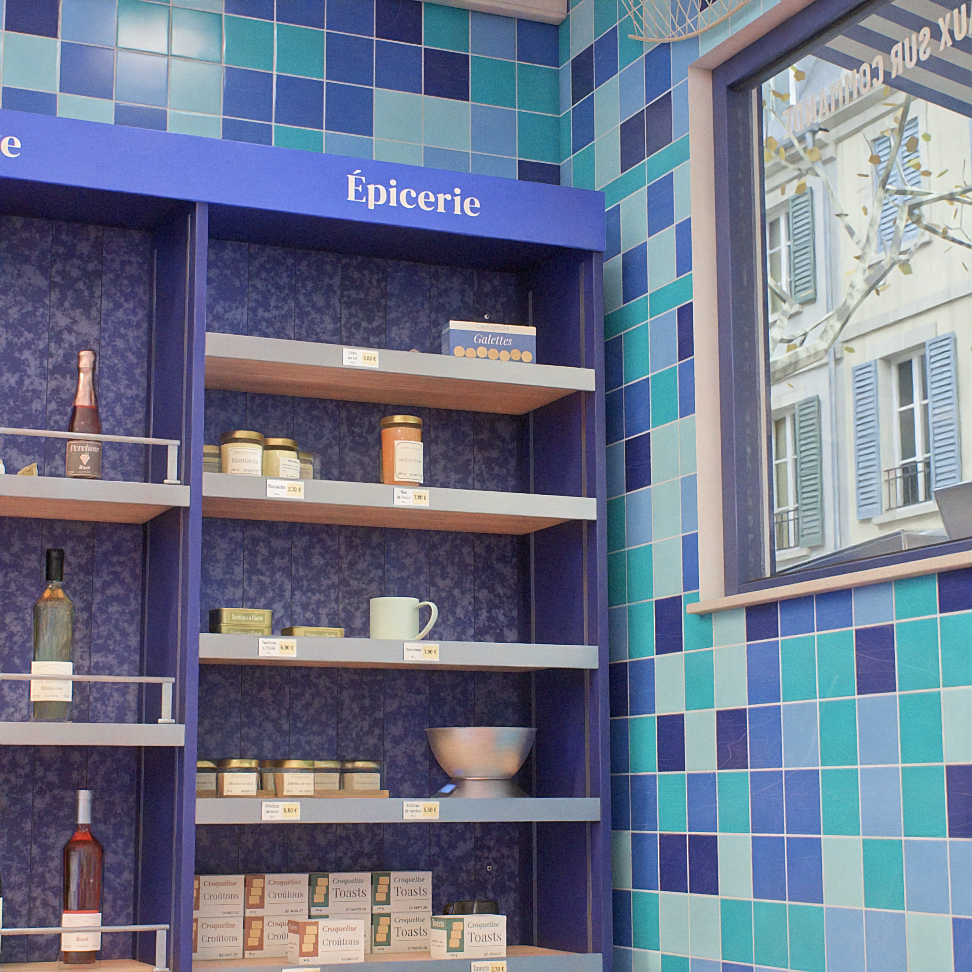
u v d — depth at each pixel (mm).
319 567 3786
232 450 3472
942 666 2843
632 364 3798
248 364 3544
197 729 3639
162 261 3648
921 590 2901
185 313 3462
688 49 3671
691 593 3530
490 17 4149
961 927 2765
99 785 3550
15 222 3648
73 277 3677
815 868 3110
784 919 3182
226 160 3467
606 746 3606
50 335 3642
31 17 3737
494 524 3822
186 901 3247
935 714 2851
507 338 3733
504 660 3550
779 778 3223
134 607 3626
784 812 3203
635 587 3728
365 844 3737
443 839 3803
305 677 3740
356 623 3799
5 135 3311
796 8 3406
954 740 2806
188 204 3496
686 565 3553
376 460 3869
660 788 3589
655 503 3676
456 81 4092
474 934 3503
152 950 3394
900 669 2936
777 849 3215
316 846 3697
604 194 3775
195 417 3383
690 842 3476
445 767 3647
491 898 3825
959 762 2793
